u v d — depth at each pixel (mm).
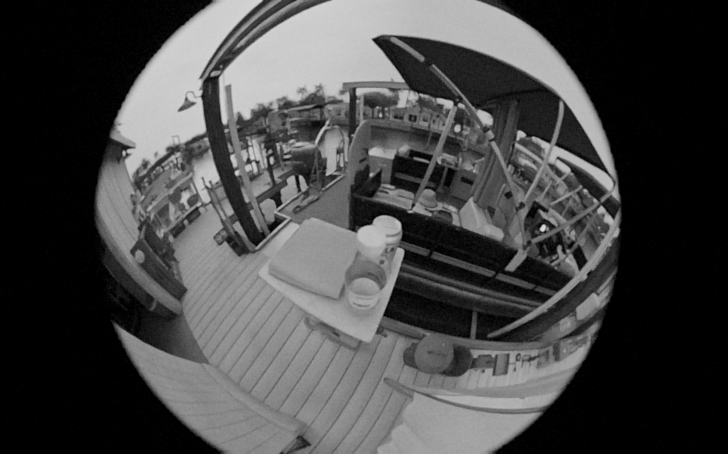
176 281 806
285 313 1101
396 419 423
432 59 673
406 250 1464
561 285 539
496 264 1013
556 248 720
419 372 735
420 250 1382
